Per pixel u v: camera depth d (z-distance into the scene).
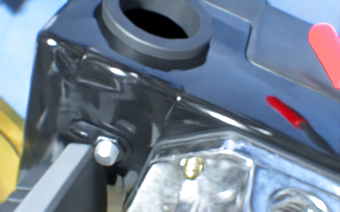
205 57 0.095
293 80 0.099
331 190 0.083
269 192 0.078
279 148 0.085
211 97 0.087
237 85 0.092
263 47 0.106
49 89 0.092
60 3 0.150
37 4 0.152
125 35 0.088
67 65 0.087
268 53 0.104
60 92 0.092
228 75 0.093
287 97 0.094
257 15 0.116
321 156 0.086
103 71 0.085
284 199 0.080
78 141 0.100
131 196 0.107
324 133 0.090
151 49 0.088
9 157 0.194
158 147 0.092
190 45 0.091
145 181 0.094
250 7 0.118
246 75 0.095
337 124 0.094
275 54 0.105
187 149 0.087
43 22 0.157
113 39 0.089
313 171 0.085
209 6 0.111
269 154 0.084
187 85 0.087
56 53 0.085
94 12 0.093
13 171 0.200
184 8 0.104
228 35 0.103
